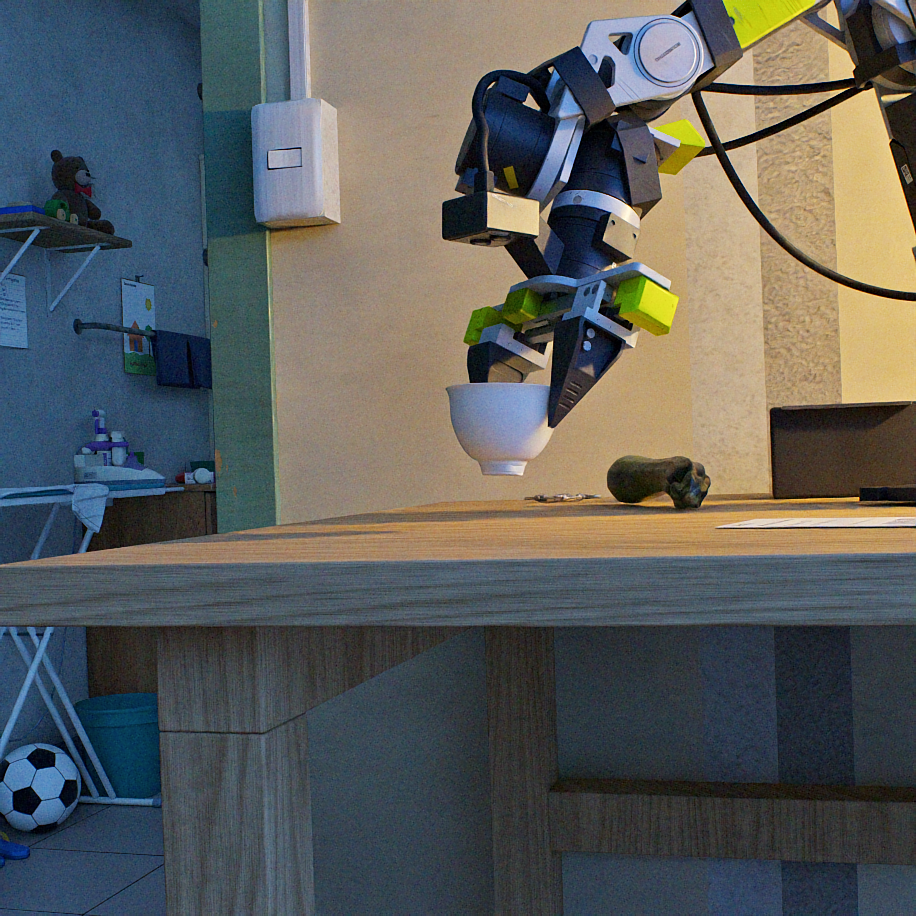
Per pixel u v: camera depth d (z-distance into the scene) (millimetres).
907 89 899
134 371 4191
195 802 617
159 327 4376
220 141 1381
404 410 1343
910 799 1124
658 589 518
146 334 4142
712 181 1257
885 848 1121
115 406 4086
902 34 844
